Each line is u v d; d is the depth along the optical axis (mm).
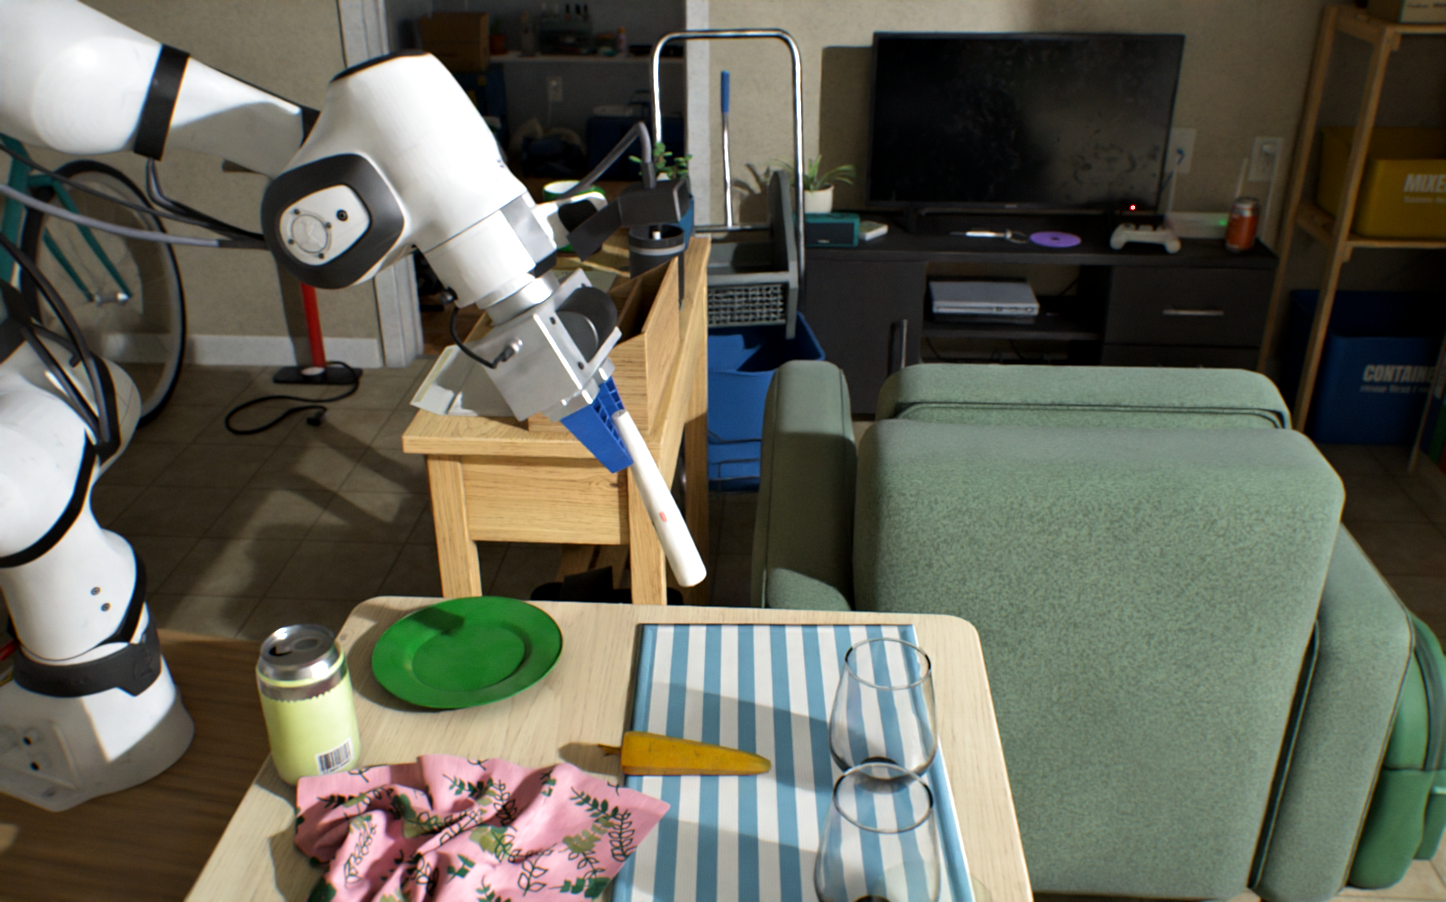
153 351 3681
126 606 1168
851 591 1530
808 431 1896
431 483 1473
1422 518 2869
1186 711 1516
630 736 998
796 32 3186
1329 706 1501
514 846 931
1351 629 1465
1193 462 1411
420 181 865
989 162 3121
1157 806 1581
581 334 906
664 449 1436
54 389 1098
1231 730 1525
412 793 949
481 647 1155
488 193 879
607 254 2021
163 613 2528
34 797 1183
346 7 3214
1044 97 3043
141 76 915
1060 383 1508
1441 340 3043
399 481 3032
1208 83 3180
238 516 2880
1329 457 3143
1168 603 1456
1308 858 1605
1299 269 3379
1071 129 3073
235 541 2781
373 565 2691
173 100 929
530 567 2683
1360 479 3038
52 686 1155
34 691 1165
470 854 910
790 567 1552
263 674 945
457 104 872
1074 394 1492
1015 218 3262
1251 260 2970
